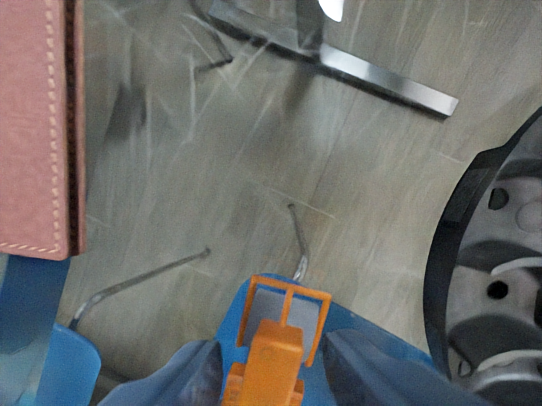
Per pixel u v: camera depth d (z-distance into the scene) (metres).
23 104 0.087
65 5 0.087
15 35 0.083
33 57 0.084
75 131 0.094
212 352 0.081
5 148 0.090
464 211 0.078
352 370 0.061
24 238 0.095
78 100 0.092
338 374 0.075
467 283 0.077
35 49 0.083
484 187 0.073
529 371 0.080
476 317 0.078
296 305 0.087
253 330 0.083
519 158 0.070
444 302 0.080
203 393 0.066
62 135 0.087
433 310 0.087
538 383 0.079
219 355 0.087
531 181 0.071
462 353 0.073
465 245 0.075
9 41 0.084
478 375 0.082
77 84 0.091
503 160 0.071
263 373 0.072
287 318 0.081
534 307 0.084
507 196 0.073
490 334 0.071
